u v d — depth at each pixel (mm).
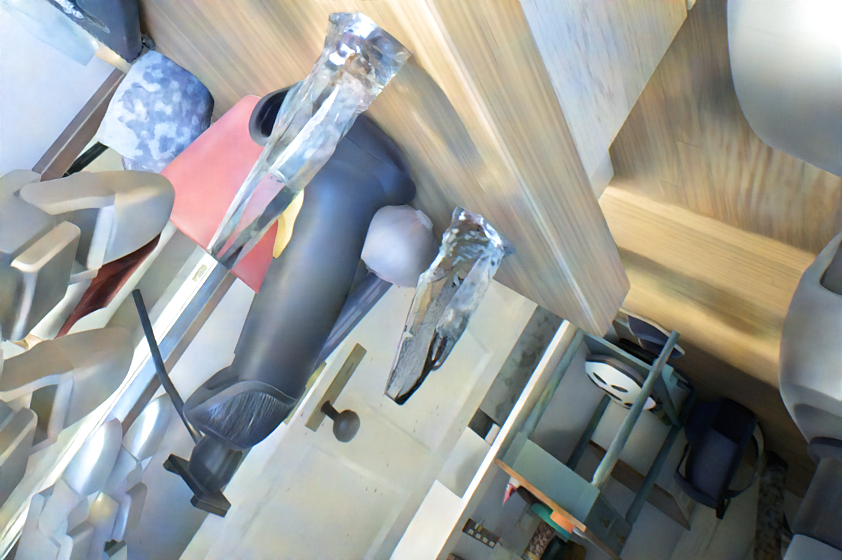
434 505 2601
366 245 386
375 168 310
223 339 1214
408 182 314
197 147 421
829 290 227
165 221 206
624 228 2119
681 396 3118
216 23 362
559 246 306
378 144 311
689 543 3392
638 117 1575
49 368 194
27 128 877
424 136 294
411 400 1437
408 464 1498
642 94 1492
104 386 207
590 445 3197
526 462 2556
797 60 197
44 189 177
